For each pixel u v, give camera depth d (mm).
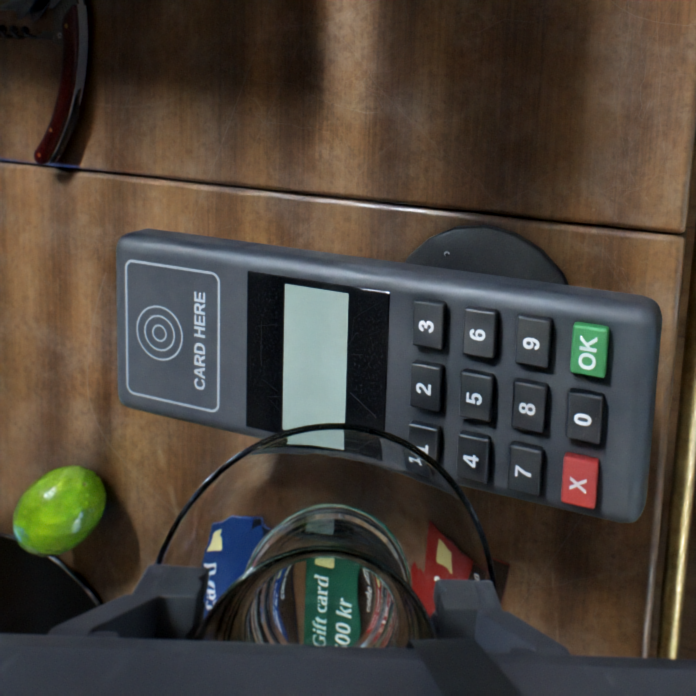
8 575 498
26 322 481
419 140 376
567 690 135
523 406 278
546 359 274
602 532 367
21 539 438
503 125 361
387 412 303
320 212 400
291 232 407
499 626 170
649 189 341
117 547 476
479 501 387
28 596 496
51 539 435
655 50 334
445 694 125
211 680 127
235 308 322
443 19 365
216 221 423
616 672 142
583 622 376
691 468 1056
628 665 145
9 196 474
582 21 343
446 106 369
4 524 509
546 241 360
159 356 339
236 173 415
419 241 382
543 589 381
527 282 290
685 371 1045
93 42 438
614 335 268
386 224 388
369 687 130
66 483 444
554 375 277
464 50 363
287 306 312
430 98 372
